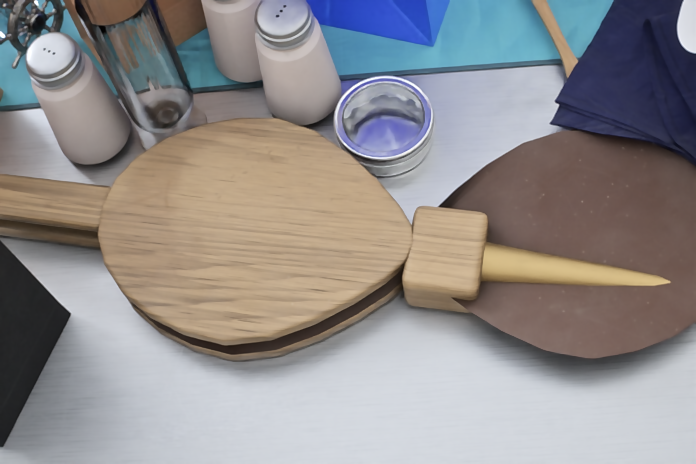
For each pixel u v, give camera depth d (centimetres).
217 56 82.1
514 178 75.1
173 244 73.7
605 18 82.8
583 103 77.3
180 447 71.3
